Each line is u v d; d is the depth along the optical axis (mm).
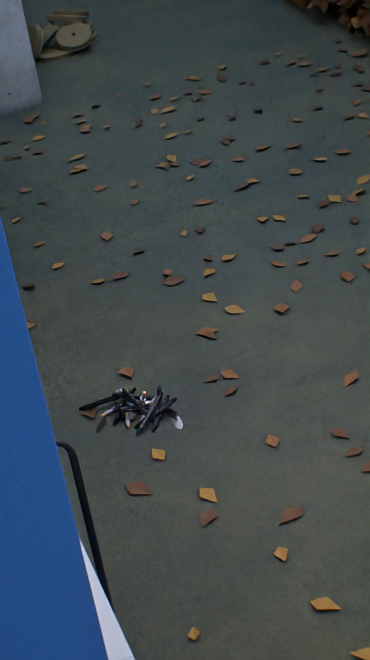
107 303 3805
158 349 3526
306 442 3041
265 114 4929
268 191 4310
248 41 5736
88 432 3227
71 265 4064
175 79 5449
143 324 3660
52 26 5978
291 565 2674
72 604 1012
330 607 2537
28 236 4307
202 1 6405
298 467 2962
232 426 3148
